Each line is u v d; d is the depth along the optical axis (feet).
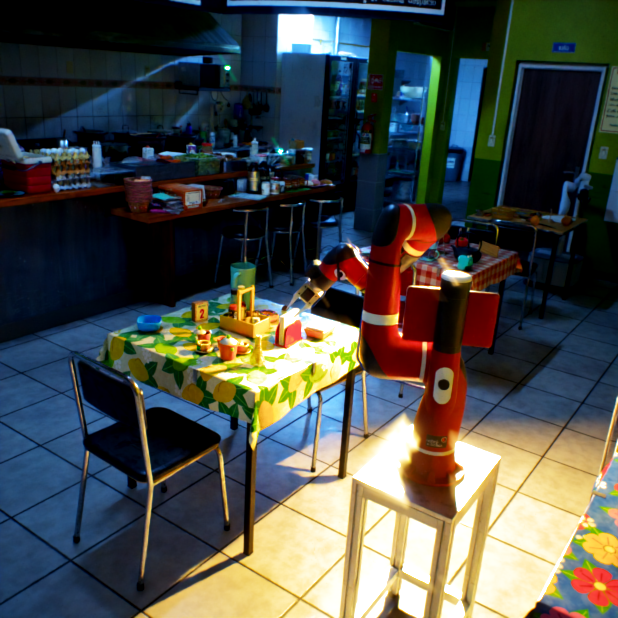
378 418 12.170
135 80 24.305
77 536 8.539
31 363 13.511
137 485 9.806
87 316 16.095
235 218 19.688
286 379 7.949
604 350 16.041
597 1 20.110
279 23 27.018
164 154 18.400
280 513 9.378
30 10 18.078
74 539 8.536
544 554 8.879
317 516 9.363
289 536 8.923
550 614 4.653
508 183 23.356
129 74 24.019
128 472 7.606
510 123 22.594
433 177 30.225
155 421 8.647
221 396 7.822
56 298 15.250
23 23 17.501
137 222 16.659
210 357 8.338
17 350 14.070
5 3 17.634
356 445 11.232
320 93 26.949
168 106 25.869
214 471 10.263
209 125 27.940
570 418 12.608
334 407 12.475
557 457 11.242
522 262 17.643
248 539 8.421
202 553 8.512
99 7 20.325
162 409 8.973
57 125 22.179
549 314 18.368
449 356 5.988
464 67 40.851
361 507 6.335
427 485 6.229
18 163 14.093
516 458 11.136
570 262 19.324
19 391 12.350
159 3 17.800
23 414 11.563
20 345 14.323
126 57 23.737
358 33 35.214
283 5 18.515
